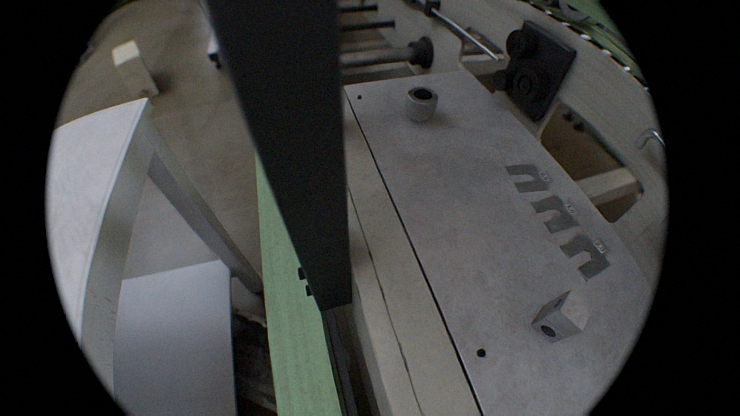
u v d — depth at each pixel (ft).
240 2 0.286
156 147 1.466
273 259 1.483
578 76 1.188
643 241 1.016
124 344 2.220
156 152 1.467
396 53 2.457
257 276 3.174
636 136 0.973
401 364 0.792
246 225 3.933
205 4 0.280
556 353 0.790
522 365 0.776
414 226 1.083
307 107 0.421
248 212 4.071
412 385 0.760
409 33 2.812
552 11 1.263
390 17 3.172
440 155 1.326
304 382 1.127
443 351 0.811
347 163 1.293
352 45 5.435
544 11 1.348
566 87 1.273
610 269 0.955
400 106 1.570
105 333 0.806
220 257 2.480
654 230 0.951
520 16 1.421
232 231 3.871
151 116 5.620
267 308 1.322
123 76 5.355
